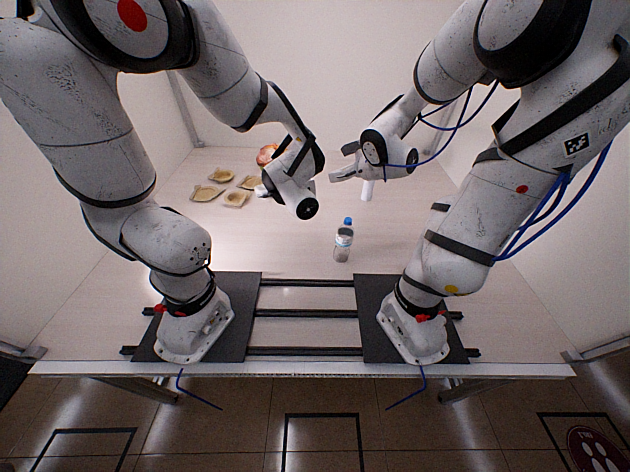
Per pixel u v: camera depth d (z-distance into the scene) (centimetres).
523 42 24.4
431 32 110.0
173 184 118.8
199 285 55.4
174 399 122.9
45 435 114.1
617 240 60.0
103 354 62.9
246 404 125.2
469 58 36.0
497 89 100.4
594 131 25.4
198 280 54.3
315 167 60.1
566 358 65.8
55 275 69.8
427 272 41.2
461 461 113.1
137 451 111.2
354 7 103.7
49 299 68.4
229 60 34.9
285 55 116.0
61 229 71.2
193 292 54.8
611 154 61.6
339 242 79.0
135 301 73.7
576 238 69.1
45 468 106.5
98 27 22.0
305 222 102.6
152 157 109.9
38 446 111.4
